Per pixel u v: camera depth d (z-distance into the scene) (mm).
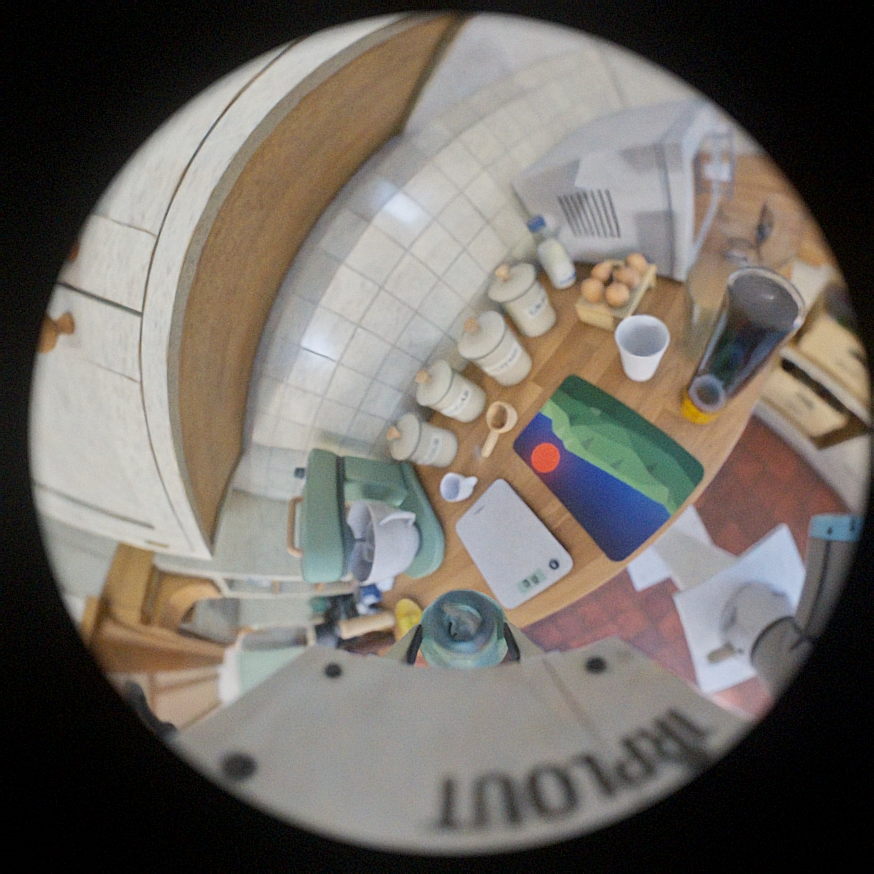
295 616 881
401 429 456
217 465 241
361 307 364
